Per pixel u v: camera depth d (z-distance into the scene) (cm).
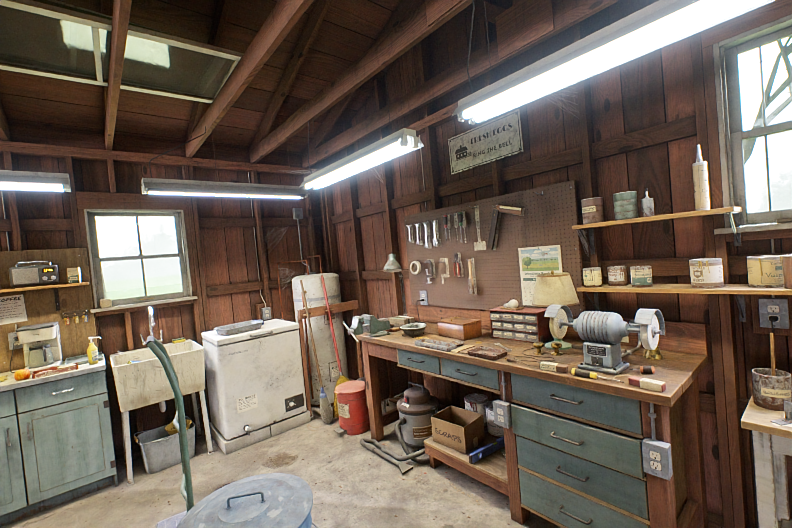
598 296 209.5
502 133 247.5
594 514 162.9
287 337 331.3
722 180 164.6
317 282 369.8
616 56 124.2
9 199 270.5
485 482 212.0
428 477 241.4
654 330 151.7
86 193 298.6
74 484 248.8
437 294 303.0
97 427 257.3
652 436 141.1
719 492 182.4
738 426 168.1
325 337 372.1
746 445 173.1
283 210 415.2
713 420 181.8
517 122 238.3
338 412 317.4
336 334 379.7
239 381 303.5
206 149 363.8
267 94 327.7
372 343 285.3
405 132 198.9
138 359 306.3
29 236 283.0
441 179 305.5
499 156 250.8
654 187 191.9
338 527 203.7
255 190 292.9
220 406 302.0
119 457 305.7
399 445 285.3
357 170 247.5
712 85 164.4
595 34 122.5
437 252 298.9
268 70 303.9
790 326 152.4
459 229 279.0
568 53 129.7
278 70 306.9
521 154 248.3
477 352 211.2
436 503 215.8
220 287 364.9
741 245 168.4
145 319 328.2
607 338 160.9
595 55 122.0
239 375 303.7
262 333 313.1
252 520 124.7
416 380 323.3
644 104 192.1
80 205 296.0
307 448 293.7
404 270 344.8
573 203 212.2
